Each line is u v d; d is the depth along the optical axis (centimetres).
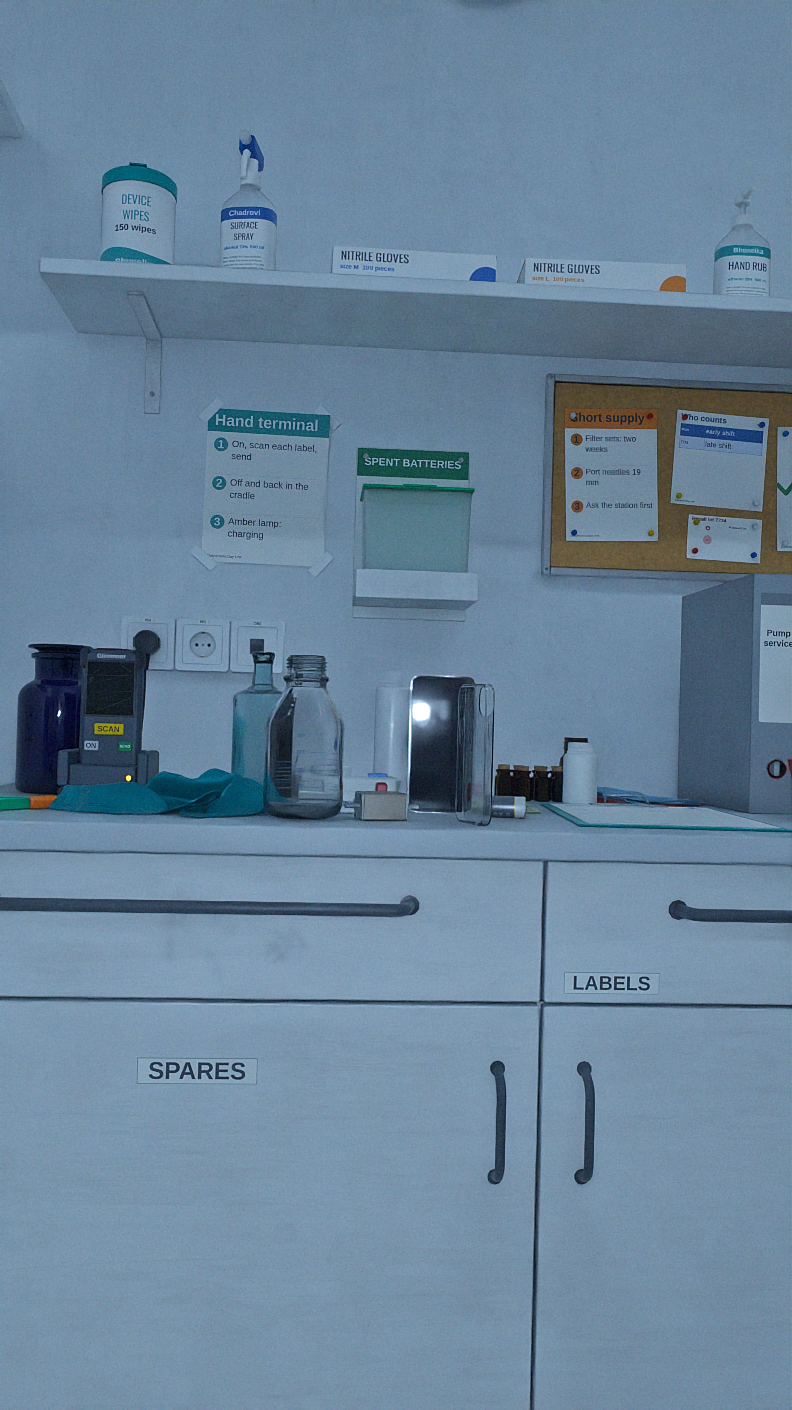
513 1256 116.6
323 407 179.1
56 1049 113.9
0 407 176.0
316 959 115.8
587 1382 116.9
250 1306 114.7
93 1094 114.1
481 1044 116.8
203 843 113.3
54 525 176.2
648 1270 117.5
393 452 179.3
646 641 182.2
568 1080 117.3
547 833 115.9
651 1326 117.4
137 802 125.4
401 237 180.8
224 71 179.4
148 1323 114.0
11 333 176.3
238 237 164.2
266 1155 115.1
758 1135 118.6
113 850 112.9
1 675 175.2
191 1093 114.7
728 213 184.5
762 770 150.3
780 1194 118.6
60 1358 113.3
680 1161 118.0
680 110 184.3
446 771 135.8
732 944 118.8
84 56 178.0
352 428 179.7
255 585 178.1
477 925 117.0
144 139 178.3
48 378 176.6
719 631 162.6
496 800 131.1
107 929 114.5
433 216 181.2
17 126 173.6
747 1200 118.4
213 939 115.2
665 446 181.5
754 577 150.8
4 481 175.8
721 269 170.0
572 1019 117.5
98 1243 113.8
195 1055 114.8
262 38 179.9
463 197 181.6
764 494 182.5
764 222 184.9
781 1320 118.4
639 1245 117.5
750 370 184.3
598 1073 117.6
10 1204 113.3
